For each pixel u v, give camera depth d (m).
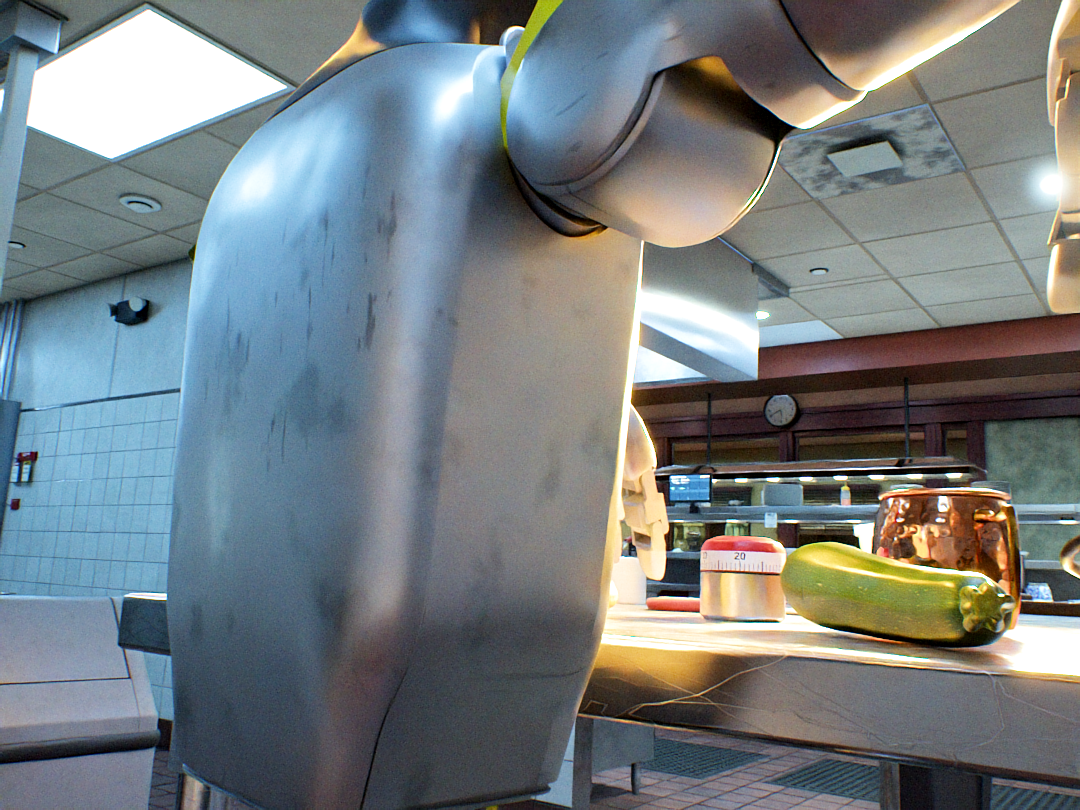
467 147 0.318
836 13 0.248
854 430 8.156
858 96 0.281
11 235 5.004
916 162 3.701
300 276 0.343
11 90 2.844
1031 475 7.271
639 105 0.278
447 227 0.312
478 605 0.309
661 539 0.787
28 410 5.990
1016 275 4.915
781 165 3.761
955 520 0.600
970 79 3.068
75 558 5.359
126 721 1.586
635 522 0.779
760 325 6.078
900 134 3.482
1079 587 5.379
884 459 6.210
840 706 0.371
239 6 2.849
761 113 0.309
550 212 0.337
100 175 4.162
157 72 3.251
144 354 5.312
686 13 0.271
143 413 5.209
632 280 0.371
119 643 0.667
